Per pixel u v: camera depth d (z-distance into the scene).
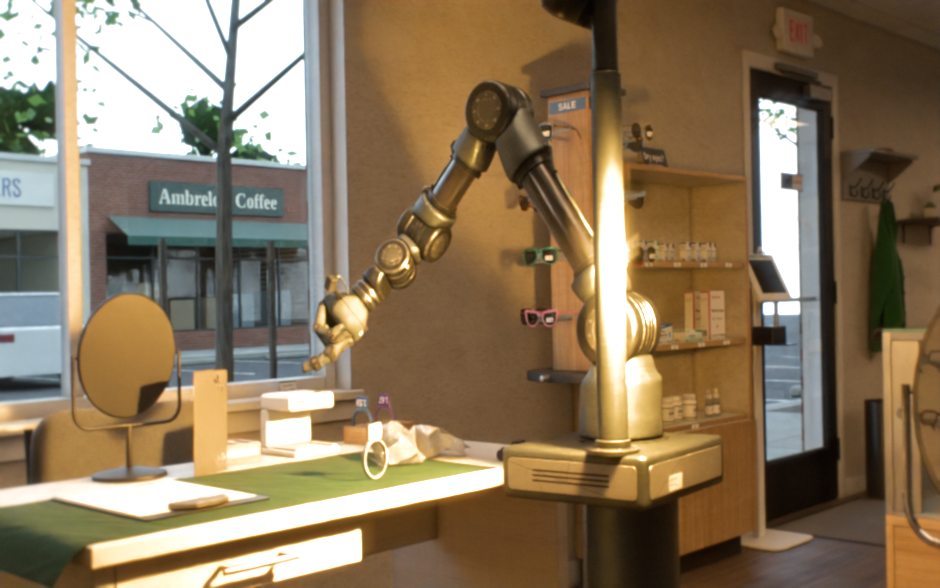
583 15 1.892
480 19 4.085
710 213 4.992
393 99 3.766
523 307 4.236
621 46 4.719
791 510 5.742
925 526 2.756
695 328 4.822
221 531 1.652
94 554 1.506
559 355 3.533
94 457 2.546
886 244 6.347
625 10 4.743
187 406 2.704
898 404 2.803
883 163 6.573
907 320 6.840
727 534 4.680
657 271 4.865
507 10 4.194
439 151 3.921
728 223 4.928
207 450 2.123
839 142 6.199
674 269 4.945
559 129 3.520
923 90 7.071
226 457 2.190
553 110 3.535
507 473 1.950
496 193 4.135
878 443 6.108
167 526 1.627
